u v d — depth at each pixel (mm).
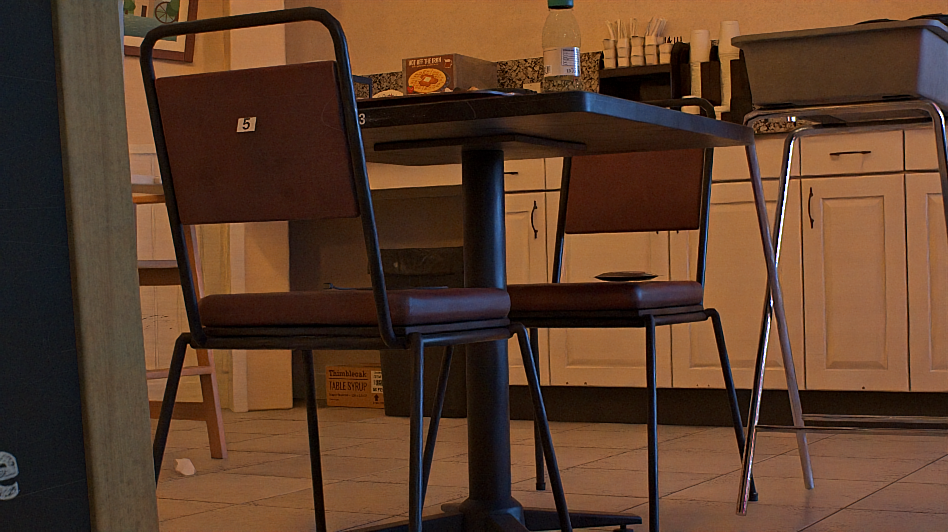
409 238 5847
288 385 5581
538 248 4862
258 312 2257
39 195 670
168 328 5678
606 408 4829
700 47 5130
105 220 697
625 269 4713
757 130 4476
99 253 691
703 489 3318
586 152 2940
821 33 2754
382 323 2124
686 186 3181
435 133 2477
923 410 4331
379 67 5912
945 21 4712
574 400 4885
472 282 2669
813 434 4351
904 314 4283
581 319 2838
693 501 3150
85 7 699
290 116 2100
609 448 4142
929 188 4246
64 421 670
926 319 4252
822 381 4403
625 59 5186
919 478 3397
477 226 2664
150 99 2196
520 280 4896
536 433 3332
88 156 691
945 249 4225
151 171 5670
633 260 4699
